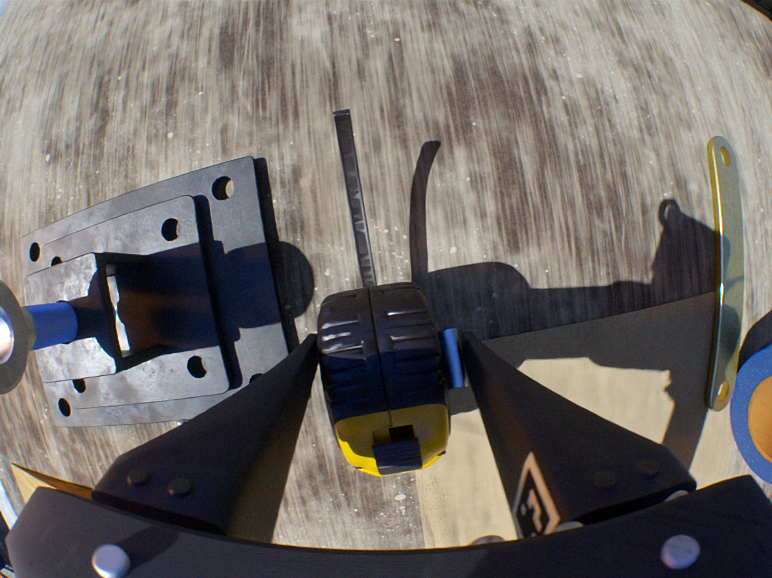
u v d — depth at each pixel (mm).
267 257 209
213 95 212
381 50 221
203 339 199
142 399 196
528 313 230
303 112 217
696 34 244
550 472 62
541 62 229
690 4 244
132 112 207
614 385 235
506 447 85
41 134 199
